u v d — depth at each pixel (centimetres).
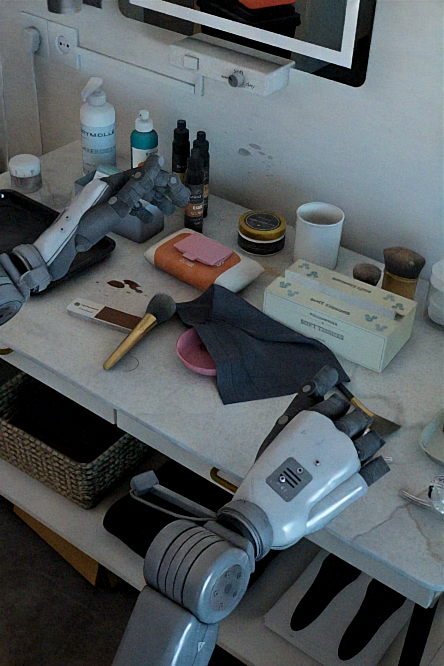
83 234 118.3
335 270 163.5
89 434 188.1
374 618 167.0
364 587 172.8
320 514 94.5
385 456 126.0
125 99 189.7
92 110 175.7
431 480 115.7
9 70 208.2
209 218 176.4
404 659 132.8
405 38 145.0
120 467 190.4
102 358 140.5
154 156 121.5
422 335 148.9
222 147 179.5
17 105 212.3
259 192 179.1
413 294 155.2
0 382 249.2
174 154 173.4
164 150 189.7
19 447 190.1
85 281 157.2
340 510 95.5
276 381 137.2
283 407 133.2
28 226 170.6
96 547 180.1
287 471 95.2
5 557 201.9
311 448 96.3
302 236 159.0
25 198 174.6
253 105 169.9
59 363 139.1
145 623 87.0
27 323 146.9
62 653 183.4
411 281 153.3
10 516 211.4
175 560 86.5
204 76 164.4
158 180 124.5
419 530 115.5
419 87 147.5
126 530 177.1
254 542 91.6
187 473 188.3
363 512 117.5
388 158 157.4
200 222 168.9
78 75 195.0
